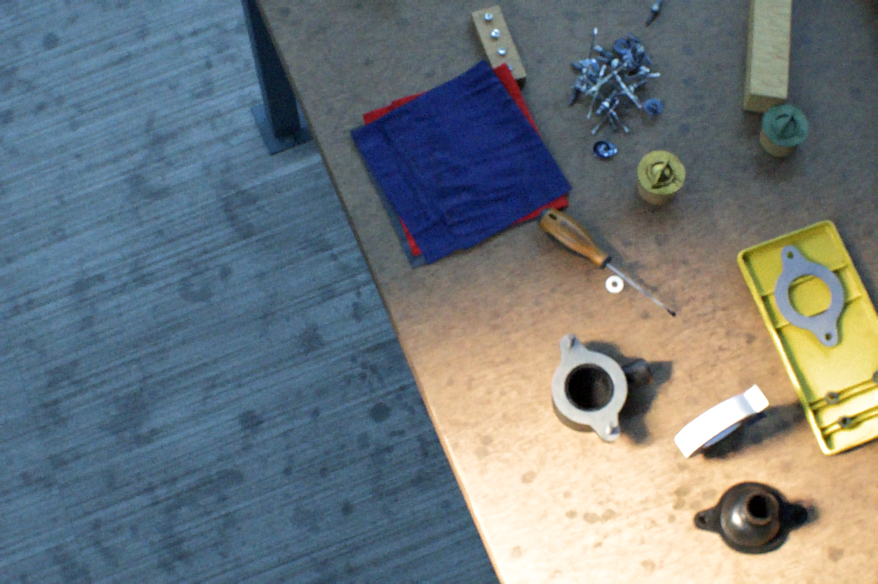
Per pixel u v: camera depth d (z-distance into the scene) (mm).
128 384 2694
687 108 1864
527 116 1844
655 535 1696
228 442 2659
